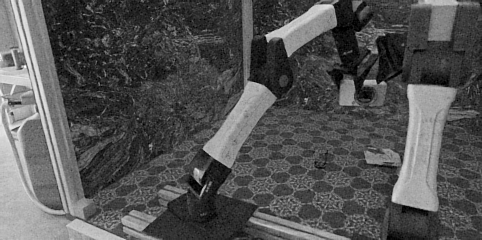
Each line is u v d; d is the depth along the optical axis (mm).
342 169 1023
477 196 865
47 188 2115
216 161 676
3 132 3543
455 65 469
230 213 748
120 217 817
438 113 485
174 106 1195
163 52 1103
